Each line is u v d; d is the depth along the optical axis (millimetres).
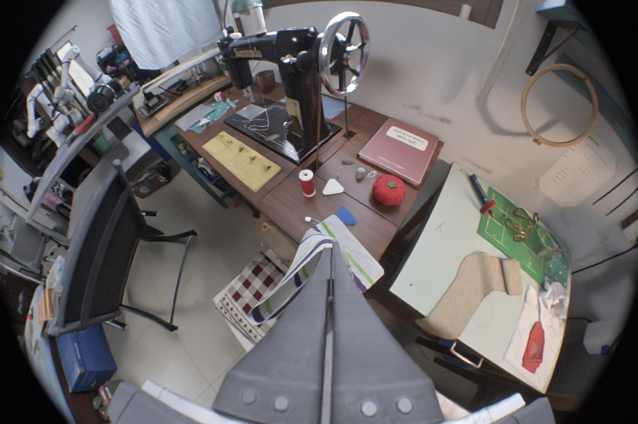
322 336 55
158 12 328
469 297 252
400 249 859
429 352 709
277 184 364
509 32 144
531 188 299
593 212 163
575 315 272
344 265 98
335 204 329
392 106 456
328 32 163
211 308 901
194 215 1248
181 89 758
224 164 411
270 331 57
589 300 204
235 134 475
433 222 337
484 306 241
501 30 153
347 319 61
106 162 1534
